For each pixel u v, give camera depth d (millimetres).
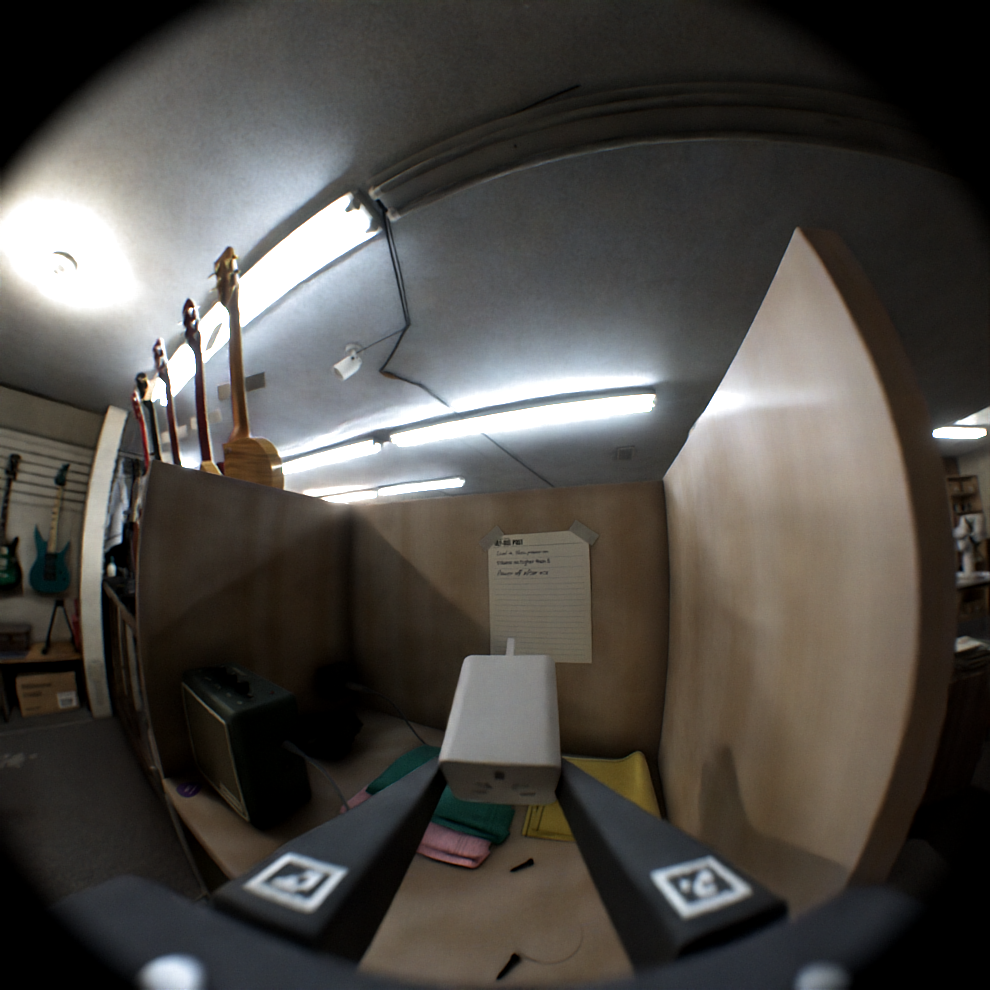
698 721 200
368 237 661
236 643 345
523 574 445
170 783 195
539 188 562
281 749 234
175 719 239
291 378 1414
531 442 2487
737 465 151
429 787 87
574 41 192
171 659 255
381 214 624
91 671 984
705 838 124
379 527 556
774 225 492
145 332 803
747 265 667
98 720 931
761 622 122
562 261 813
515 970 86
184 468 295
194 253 569
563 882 164
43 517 1025
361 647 540
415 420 2057
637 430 2159
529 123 354
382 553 546
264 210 521
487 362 1416
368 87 278
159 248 494
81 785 479
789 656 93
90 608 1078
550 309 1046
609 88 280
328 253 663
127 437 1702
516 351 1326
